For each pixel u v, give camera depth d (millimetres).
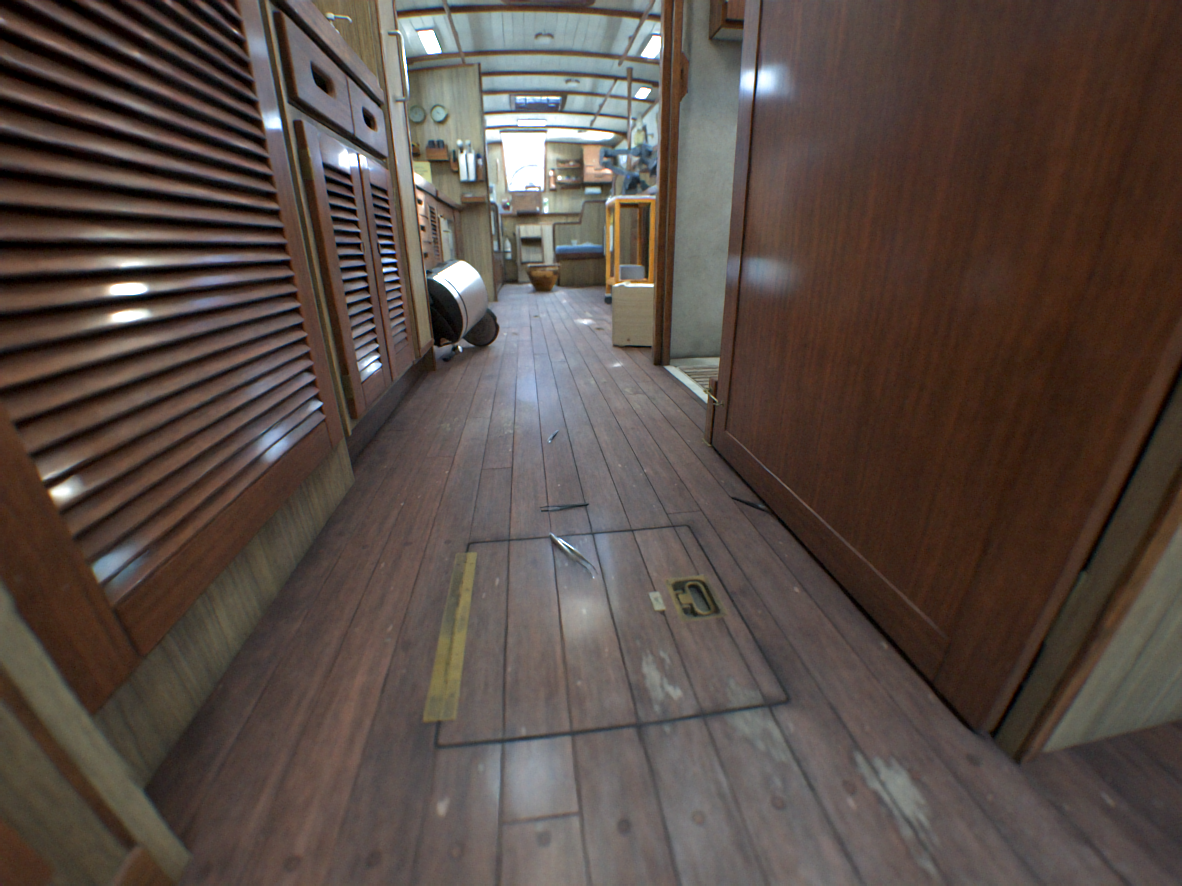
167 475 439
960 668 444
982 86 384
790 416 757
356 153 1049
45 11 326
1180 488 286
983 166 392
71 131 355
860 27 520
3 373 297
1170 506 292
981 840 351
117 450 393
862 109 532
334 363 904
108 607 363
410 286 1484
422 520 836
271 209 657
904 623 519
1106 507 324
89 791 274
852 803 384
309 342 766
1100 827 352
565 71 3842
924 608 494
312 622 599
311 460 751
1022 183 360
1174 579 335
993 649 408
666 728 459
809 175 649
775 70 707
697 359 1960
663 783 408
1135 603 340
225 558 518
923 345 478
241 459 569
